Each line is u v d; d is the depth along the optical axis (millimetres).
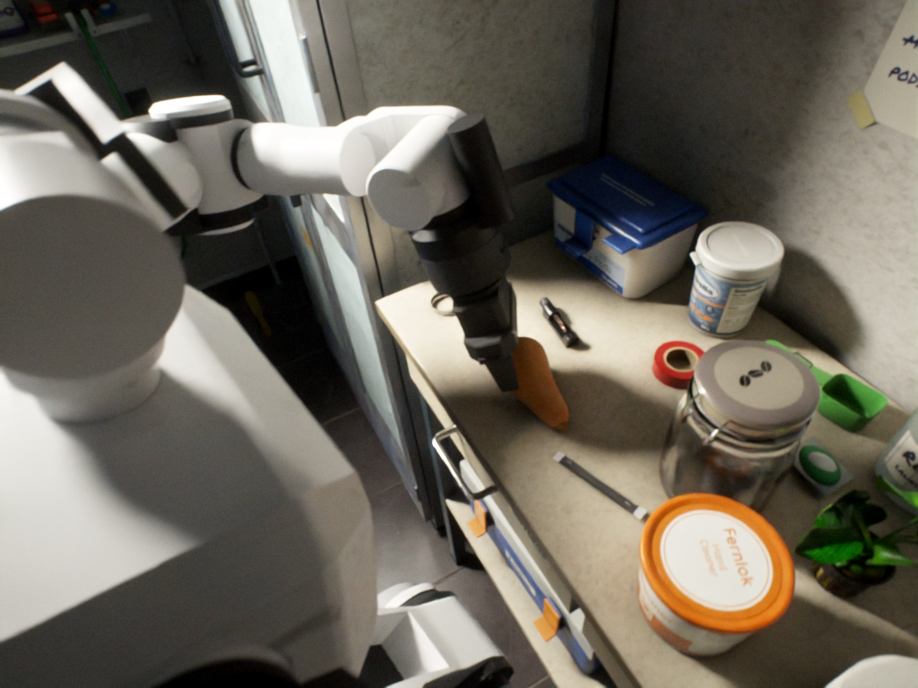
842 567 514
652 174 897
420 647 726
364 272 901
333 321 1566
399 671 730
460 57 757
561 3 774
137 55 1610
